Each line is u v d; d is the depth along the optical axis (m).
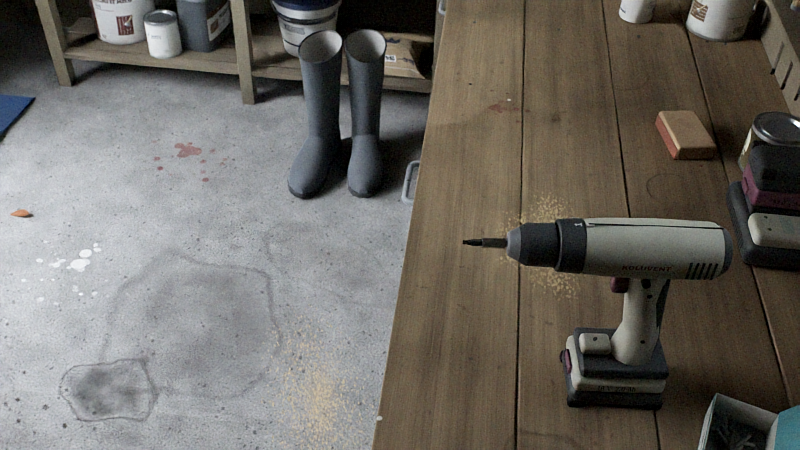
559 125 1.341
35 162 2.615
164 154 2.669
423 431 0.901
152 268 2.288
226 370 2.038
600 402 0.926
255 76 2.863
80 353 2.062
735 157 1.292
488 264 1.097
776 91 1.439
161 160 2.645
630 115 1.369
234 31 2.708
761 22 1.455
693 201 1.209
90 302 2.188
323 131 2.558
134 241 2.365
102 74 3.004
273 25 3.041
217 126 2.793
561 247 0.789
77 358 2.050
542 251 0.794
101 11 2.828
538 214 1.175
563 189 1.219
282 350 2.091
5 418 1.916
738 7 1.514
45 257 2.306
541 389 0.948
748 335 1.021
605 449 0.892
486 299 1.050
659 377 0.901
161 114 2.833
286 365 2.056
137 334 2.113
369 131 2.576
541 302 1.049
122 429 1.904
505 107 1.374
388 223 2.461
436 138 1.302
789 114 1.253
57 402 1.953
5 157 2.628
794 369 0.984
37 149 2.664
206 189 2.547
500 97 1.395
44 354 2.056
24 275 2.252
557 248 0.793
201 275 2.275
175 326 2.137
